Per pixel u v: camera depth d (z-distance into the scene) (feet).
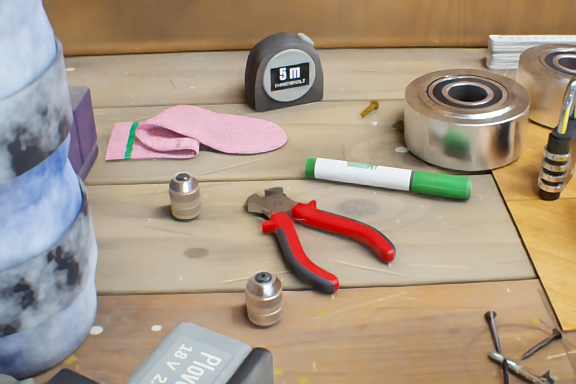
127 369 1.503
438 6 2.803
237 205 2.000
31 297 1.353
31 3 1.208
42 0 2.659
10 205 1.273
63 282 1.409
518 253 1.848
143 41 2.782
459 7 2.811
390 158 2.209
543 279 1.750
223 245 1.856
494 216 1.978
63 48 2.766
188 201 1.893
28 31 1.215
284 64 2.357
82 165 2.045
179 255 1.819
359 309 1.673
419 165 2.180
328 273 1.713
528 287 1.740
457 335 1.607
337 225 1.874
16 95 1.188
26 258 1.334
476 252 1.850
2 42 1.159
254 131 2.302
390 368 1.526
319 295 1.709
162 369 1.168
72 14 2.699
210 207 1.990
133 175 2.109
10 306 1.332
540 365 1.532
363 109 2.460
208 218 1.949
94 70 2.693
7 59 1.170
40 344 1.439
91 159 2.099
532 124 2.383
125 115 2.404
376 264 1.806
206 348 1.210
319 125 2.366
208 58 2.784
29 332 1.410
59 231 1.390
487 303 1.693
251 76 2.383
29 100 1.217
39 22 1.257
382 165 2.176
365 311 1.667
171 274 1.760
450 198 2.044
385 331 1.616
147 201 2.007
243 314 1.652
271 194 1.998
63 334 1.482
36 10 1.240
